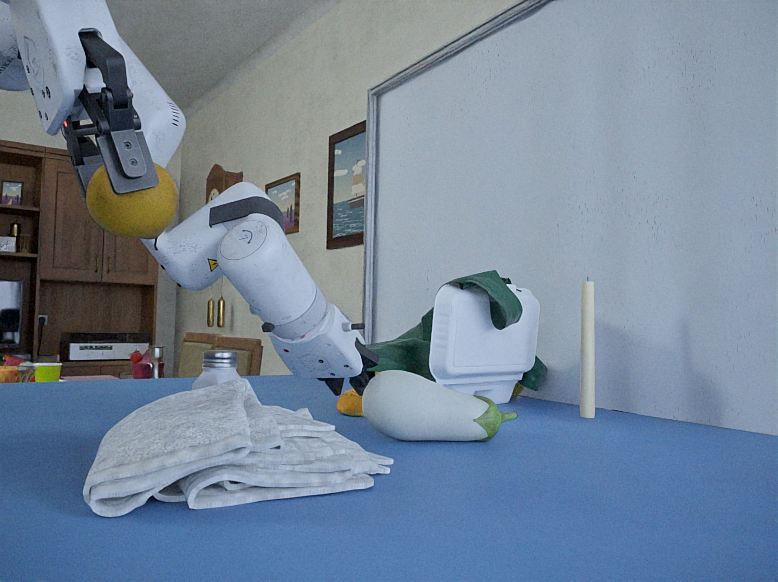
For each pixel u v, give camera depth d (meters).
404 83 1.589
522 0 1.202
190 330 4.566
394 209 1.600
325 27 3.115
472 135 1.345
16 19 0.454
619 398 1.010
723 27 0.889
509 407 1.021
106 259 4.242
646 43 0.995
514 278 1.227
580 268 1.084
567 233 1.112
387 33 2.668
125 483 0.429
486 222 1.296
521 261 1.215
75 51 0.422
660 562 0.361
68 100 0.427
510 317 0.922
